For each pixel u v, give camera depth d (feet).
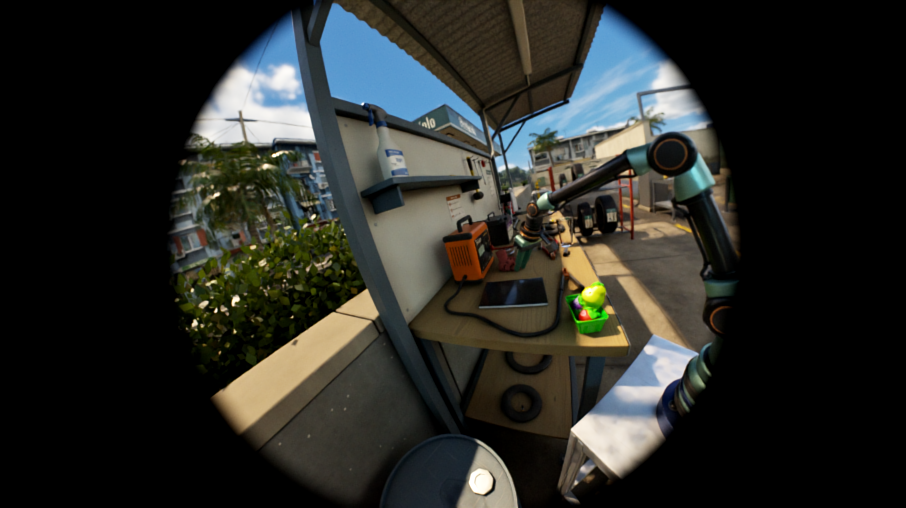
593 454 0.828
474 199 4.549
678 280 4.563
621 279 5.801
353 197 1.473
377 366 1.714
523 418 2.361
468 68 3.964
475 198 4.242
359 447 1.318
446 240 2.509
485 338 1.585
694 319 3.170
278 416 0.872
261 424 0.768
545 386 2.813
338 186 1.367
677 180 0.603
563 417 2.226
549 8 2.441
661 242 7.047
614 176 0.903
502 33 3.008
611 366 3.223
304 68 1.115
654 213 10.722
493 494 1.037
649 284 5.001
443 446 1.530
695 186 0.543
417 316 2.203
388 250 1.952
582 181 1.079
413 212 2.399
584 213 9.044
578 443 0.963
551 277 2.238
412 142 2.518
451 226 3.302
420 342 2.125
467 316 1.966
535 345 1.376
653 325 3.641
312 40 1.053
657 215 10.302
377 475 1.366
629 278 5.681
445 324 1.926
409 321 2.097
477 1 2.120
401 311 1.822
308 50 1.061
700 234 0.596
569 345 1.250
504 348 1.521
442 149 3.327
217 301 1.505
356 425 1.363
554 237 3.600
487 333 1.639
